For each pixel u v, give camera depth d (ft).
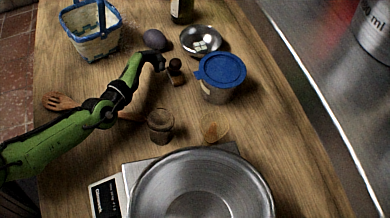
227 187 1.735
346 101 0.543
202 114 2.507
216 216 1.695
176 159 1.682
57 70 2.697
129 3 3.301
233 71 2.383
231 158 1.663
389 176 0.451
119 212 1.767
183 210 1.709
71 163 2.184
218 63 2.422
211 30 2.901
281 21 0.665
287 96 2.545
